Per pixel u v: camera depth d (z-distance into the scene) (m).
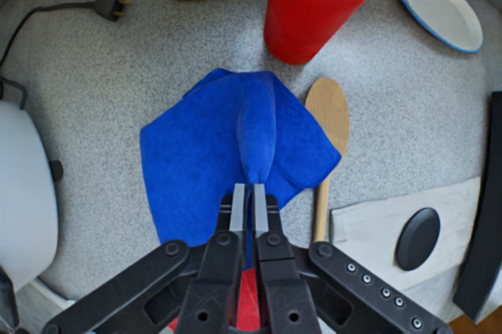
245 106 0.133
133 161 0.182
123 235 0.195
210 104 0.153
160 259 0.062
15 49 0.146
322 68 0.174
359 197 0.195
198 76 0.172
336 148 0.180
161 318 0.061
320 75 0.175
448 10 0.156
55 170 0.168
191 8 0.160
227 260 0.064
